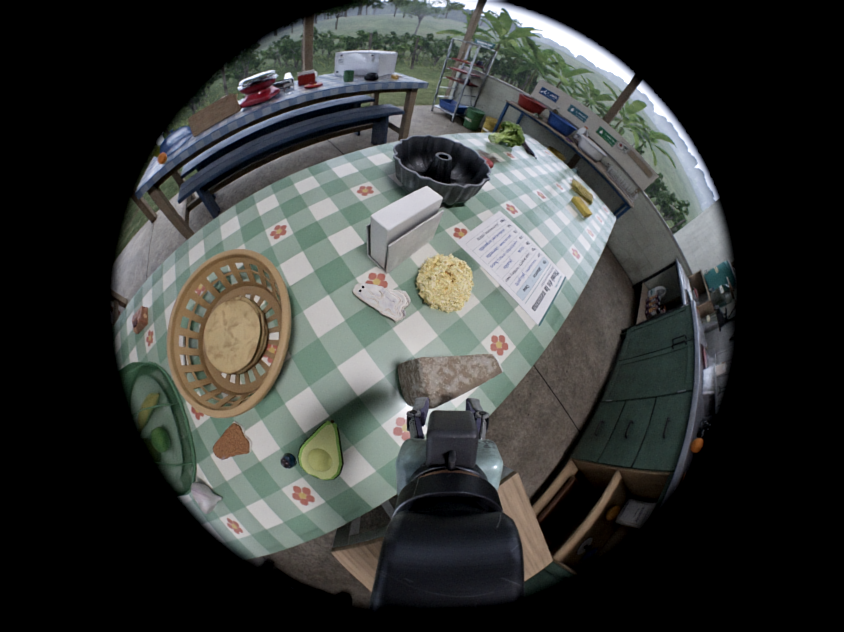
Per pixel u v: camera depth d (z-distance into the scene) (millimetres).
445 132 2157
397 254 374
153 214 859
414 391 257
